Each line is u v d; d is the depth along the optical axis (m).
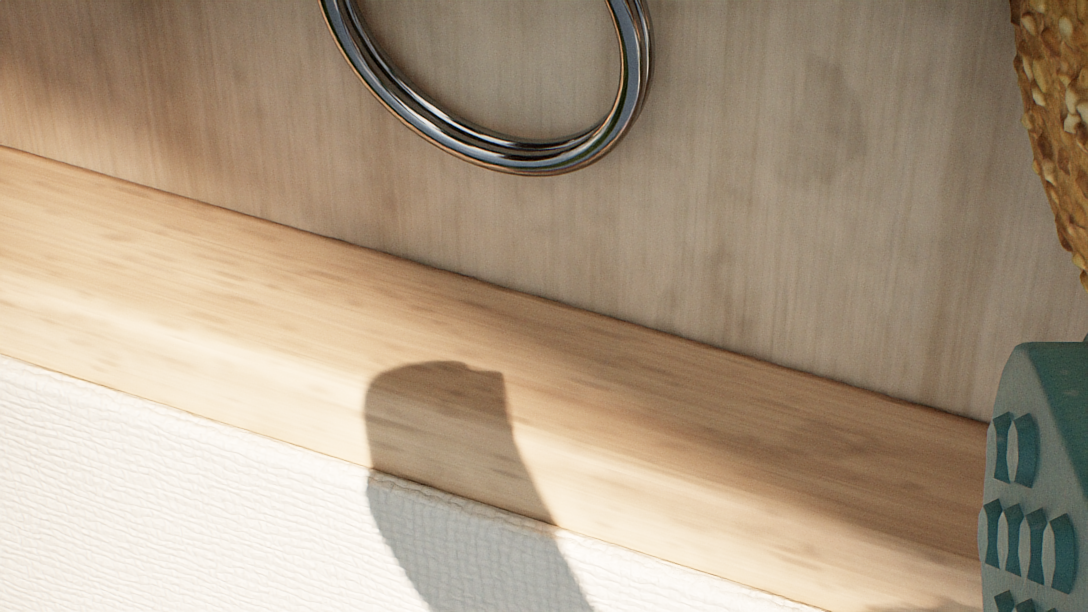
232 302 0.219
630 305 0.216
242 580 0.232
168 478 0.226
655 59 0.193
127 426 0.223
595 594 0.212
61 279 0.221
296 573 0.228
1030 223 0.193
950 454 0.205
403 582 0.222
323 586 0.227
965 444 0.206
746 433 0.207
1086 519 0.093
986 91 0.186
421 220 0.220
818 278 0.205
